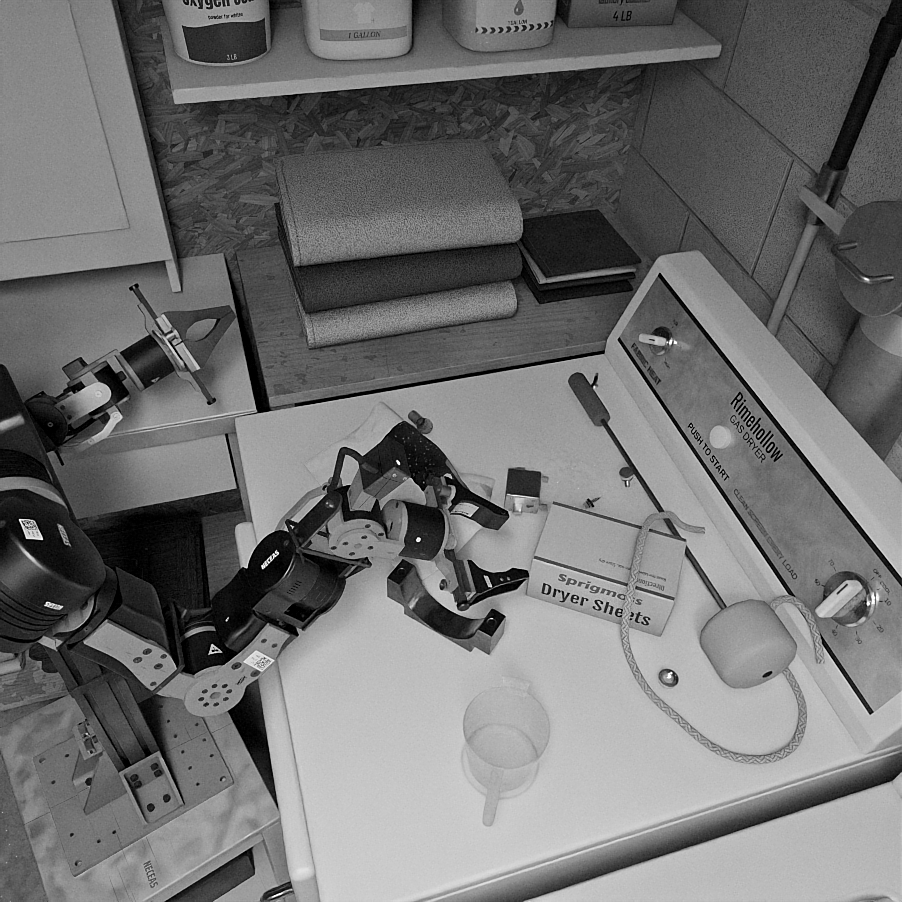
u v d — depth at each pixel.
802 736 0.910
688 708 0.934
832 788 0.962
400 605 1.008
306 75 1.107
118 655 0.764
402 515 0.844
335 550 0.828
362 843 0.822
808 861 0.829
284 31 1.203
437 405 1.248
